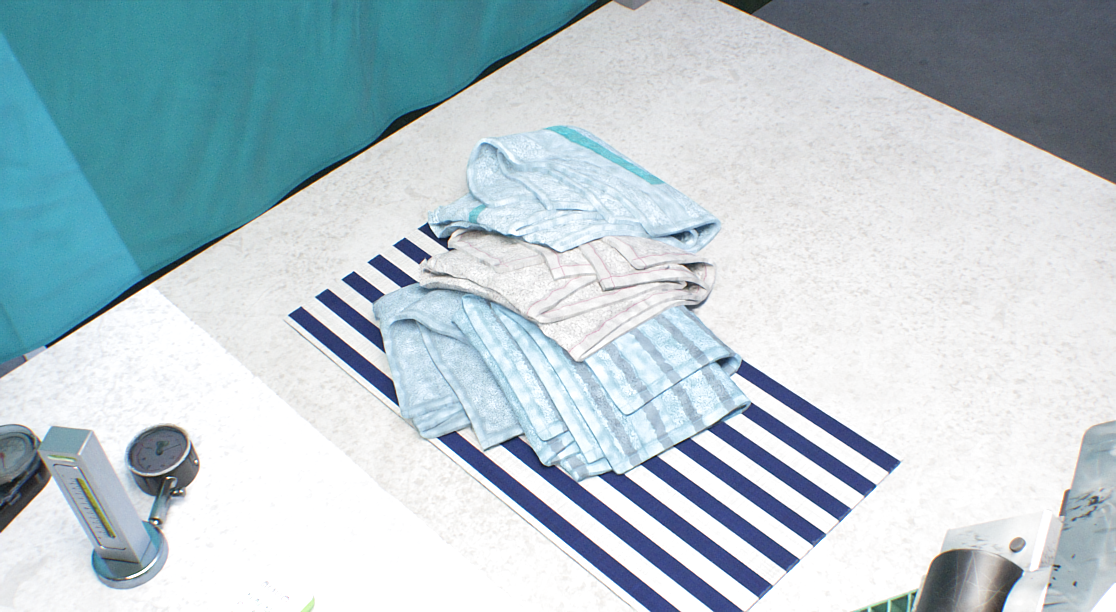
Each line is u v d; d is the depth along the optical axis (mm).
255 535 1048
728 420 1088
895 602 525
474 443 1092
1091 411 1067
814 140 1340
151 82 1172
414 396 1111
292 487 1080
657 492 1042
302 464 1096
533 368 1083
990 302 1162
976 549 464
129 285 1267
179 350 1202
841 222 1250
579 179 1219
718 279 1210
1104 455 410
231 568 1027
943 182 1279
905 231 1235
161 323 1229
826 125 1355
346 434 1115
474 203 1233
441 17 1379
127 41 1136
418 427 1092
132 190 1216
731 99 1399
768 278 1205
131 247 1248
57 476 954
